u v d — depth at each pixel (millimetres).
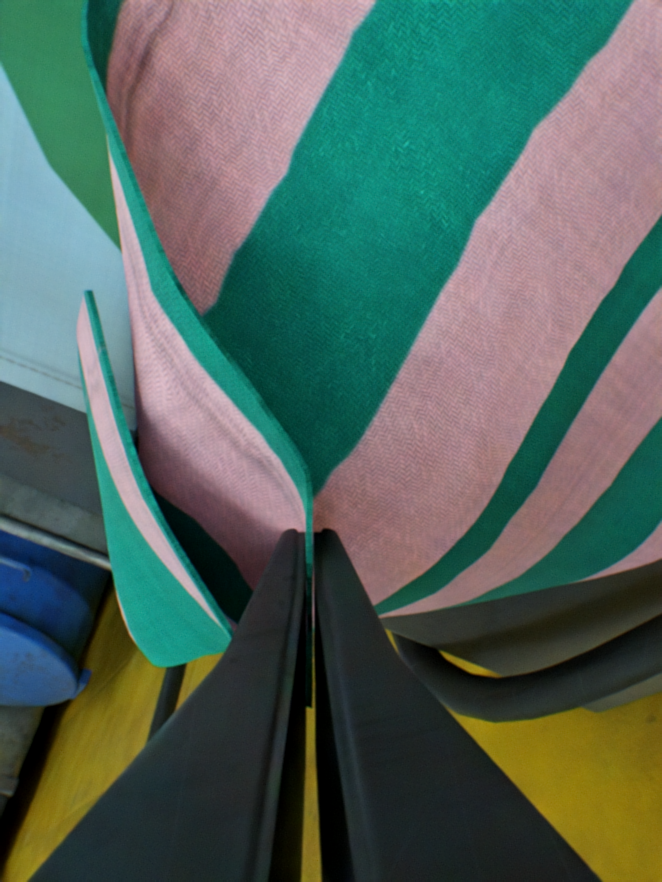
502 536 127
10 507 832
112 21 86
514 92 101
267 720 57
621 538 162
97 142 125
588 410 125
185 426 90
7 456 202
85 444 193
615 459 141
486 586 150
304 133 101
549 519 137
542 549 146
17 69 117
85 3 82
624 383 129
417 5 97
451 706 236
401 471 107
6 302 156
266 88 99
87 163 128
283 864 56
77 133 124
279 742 56
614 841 265
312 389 103
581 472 135
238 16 96
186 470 97
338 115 101
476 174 104
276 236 102
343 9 97
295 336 103
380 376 104
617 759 279
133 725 1035
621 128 104
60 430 190
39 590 1169
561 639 240
